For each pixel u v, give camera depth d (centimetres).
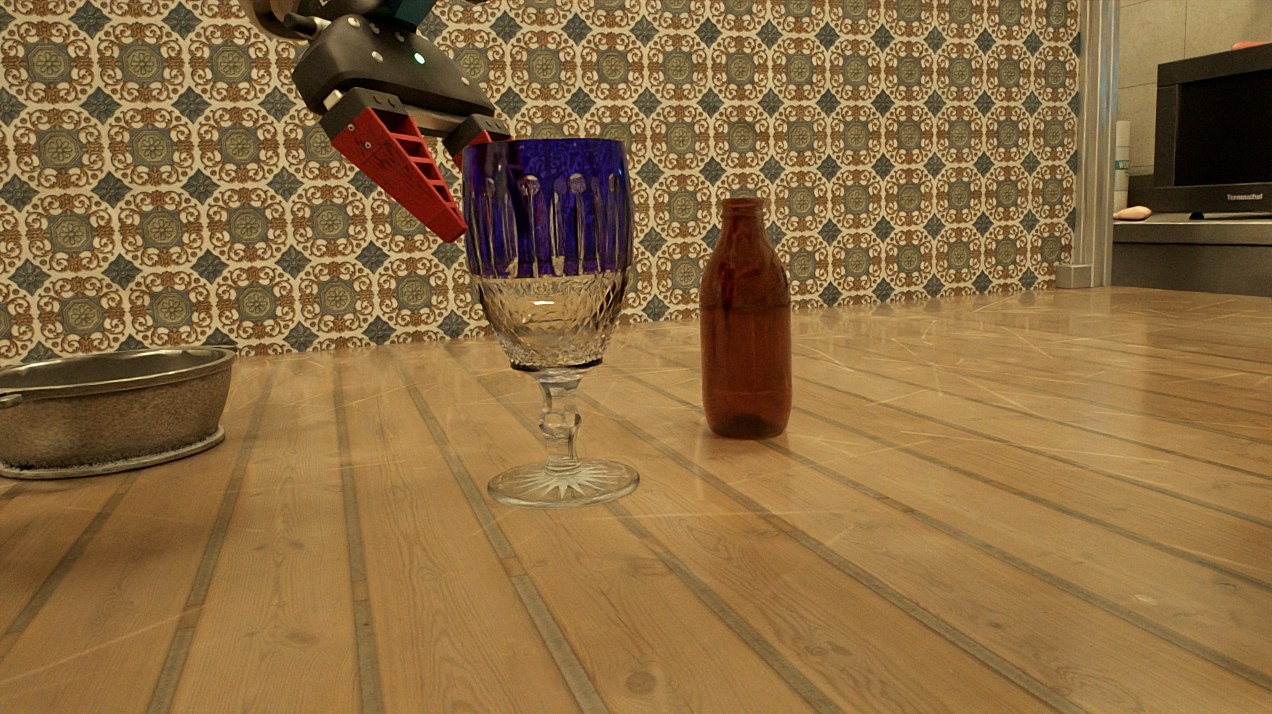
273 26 50.0
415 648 30.2
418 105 47.2
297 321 105.2
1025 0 133.4
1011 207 137.6
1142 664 27.0
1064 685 26.1
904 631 29.9
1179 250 150.8
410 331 109.7
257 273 103.0
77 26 93.8
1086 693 25.6
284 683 28.2
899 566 35.3
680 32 116.1
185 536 42.5
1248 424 54.1
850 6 123.8
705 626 30.9
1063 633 29.2
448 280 110.4
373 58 43.1
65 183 95.4
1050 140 138.4
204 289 101.4
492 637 30.8
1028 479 45.5
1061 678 26.5
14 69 92.4
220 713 26.6
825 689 26.5
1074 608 30.9
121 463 54.6
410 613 33.0
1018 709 25.0
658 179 117.8
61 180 95.2
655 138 116.9
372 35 44.5
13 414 51.9
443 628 31.7
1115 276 163.7
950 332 98.2
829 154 125.8
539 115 111.4
